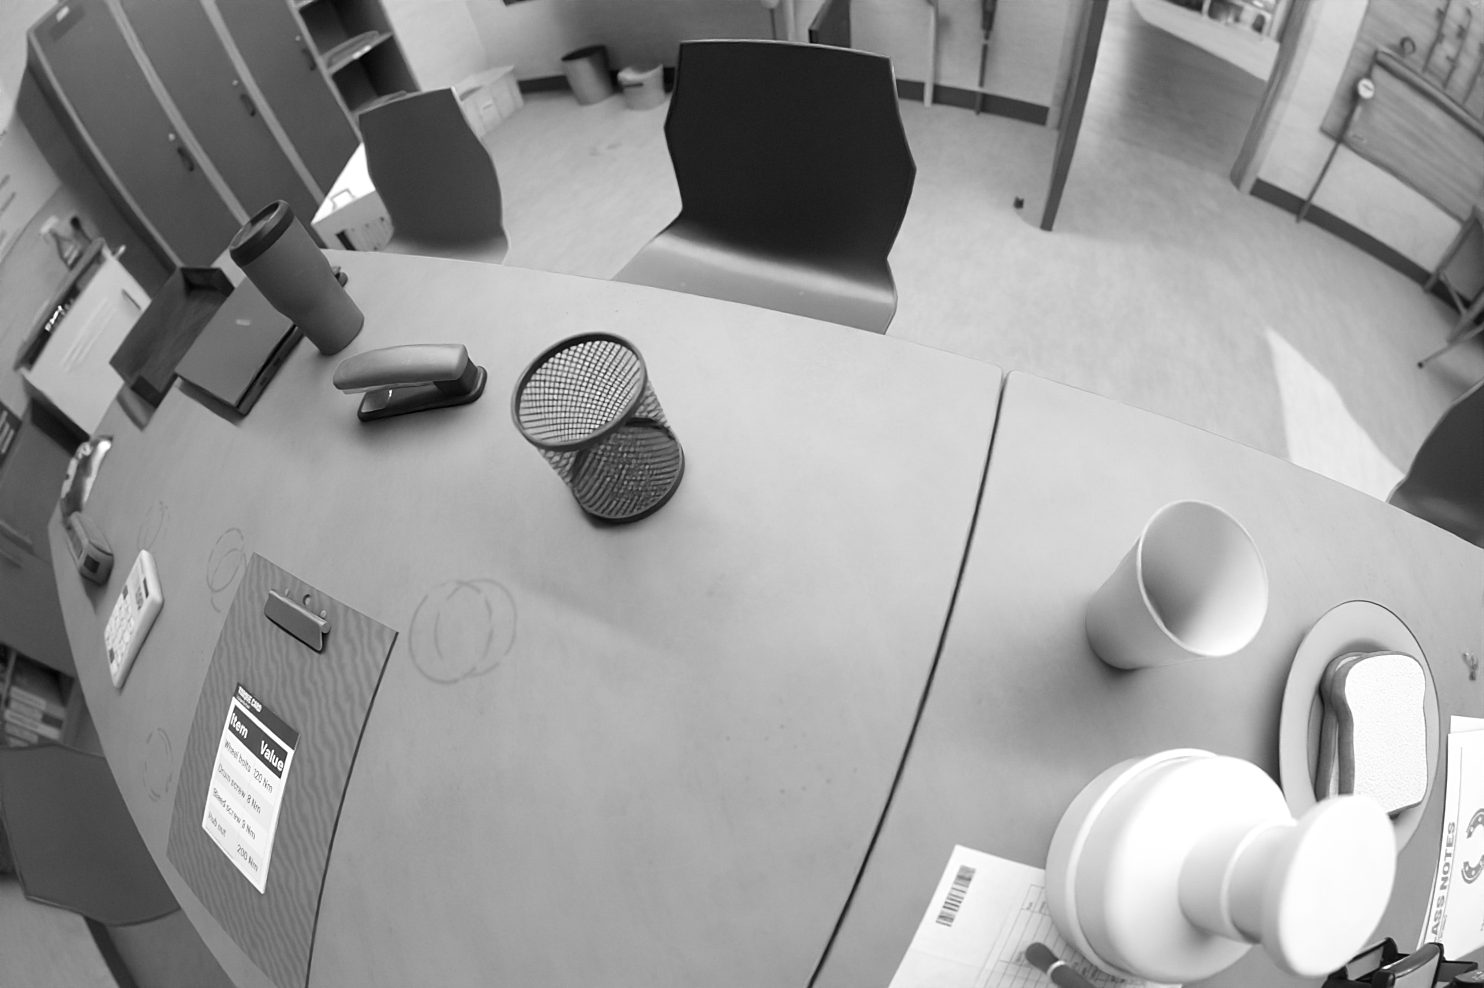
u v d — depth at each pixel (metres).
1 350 0.603
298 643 0.325
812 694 0.295
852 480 0.361
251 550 0.377
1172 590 0.279
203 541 0.388
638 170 1.948
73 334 0.757
